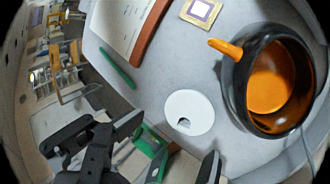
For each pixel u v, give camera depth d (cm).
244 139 12.9
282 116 6.7
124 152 183.8
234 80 6.5
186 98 12.8
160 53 14.8
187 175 41.2
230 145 14.5
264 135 5.7
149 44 15.1
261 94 9.0
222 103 13.1
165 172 71.2
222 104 13.1
